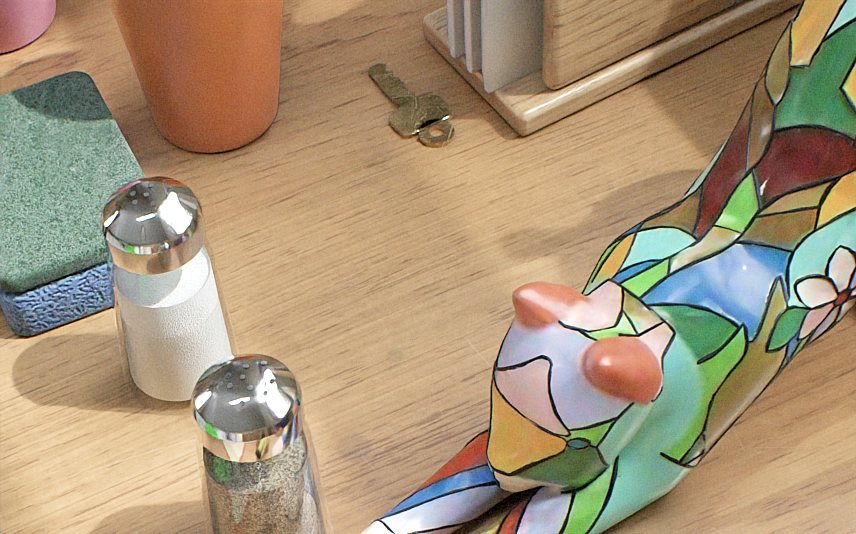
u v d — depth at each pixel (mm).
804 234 627
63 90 777
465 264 742
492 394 644
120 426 715
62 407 723
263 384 605
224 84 757
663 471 650
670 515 665
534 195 758
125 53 834
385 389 711
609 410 615
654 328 626
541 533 646
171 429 711
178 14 724
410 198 765
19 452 713
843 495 661
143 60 757
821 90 614
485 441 668
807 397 687
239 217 770
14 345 744
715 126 769
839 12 608
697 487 670
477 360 714
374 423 702
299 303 740
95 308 745
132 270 664
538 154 771
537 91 774
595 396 613
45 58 838
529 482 641
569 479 638
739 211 633
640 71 782
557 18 744
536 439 628
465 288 735
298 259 753
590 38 759
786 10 802
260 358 614
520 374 625
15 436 717
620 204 750
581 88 773
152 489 696
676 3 769
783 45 631
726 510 663
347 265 748
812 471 669
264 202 773
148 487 697
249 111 776
